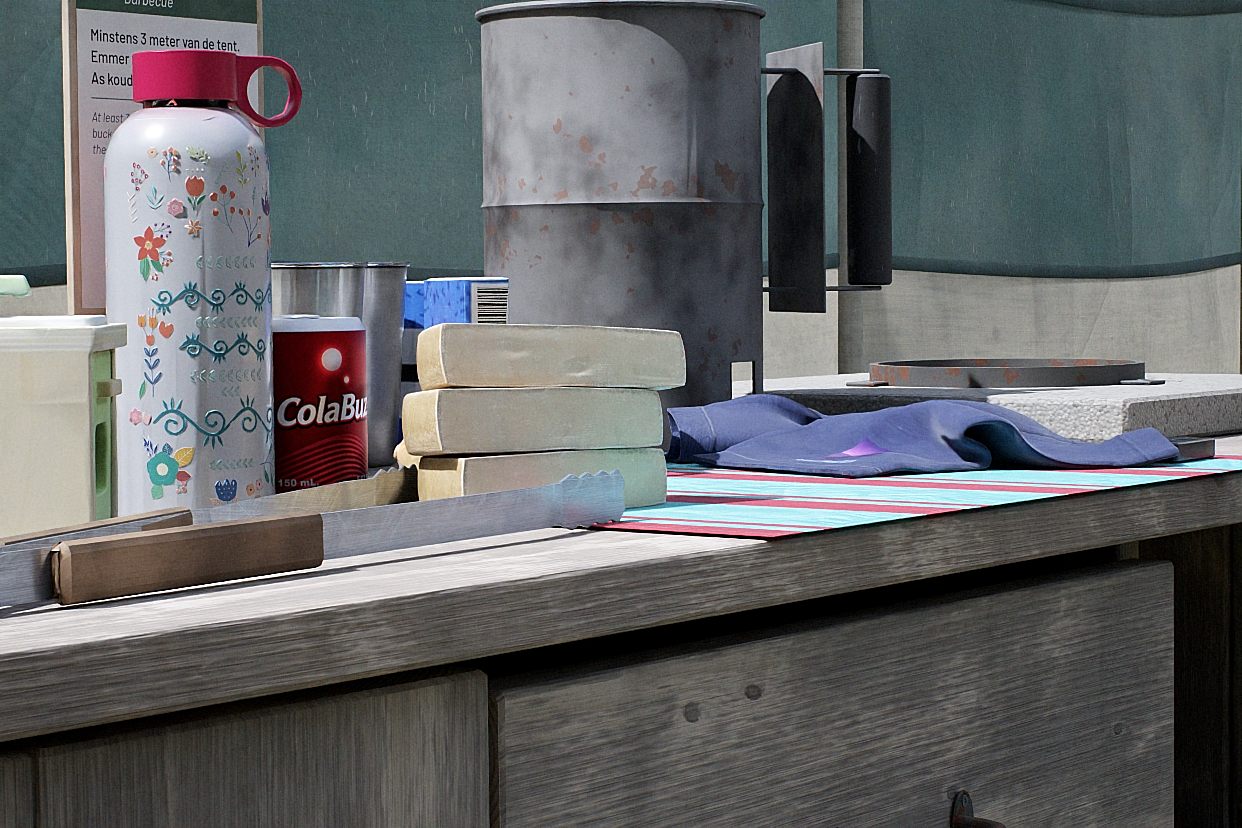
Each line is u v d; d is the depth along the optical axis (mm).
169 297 1251
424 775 1048
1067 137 3135
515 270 1733
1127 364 1975
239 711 978
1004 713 1388
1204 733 2120
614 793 1139
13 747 910
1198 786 2125
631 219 1701
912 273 2942
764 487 1450
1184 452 1594
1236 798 2107
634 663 1155
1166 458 1563
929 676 1331
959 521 1309
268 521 1053
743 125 1740
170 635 916
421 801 1047
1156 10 3332
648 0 1692
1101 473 1519
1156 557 2138
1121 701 1485
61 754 908
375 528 1114
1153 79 3308
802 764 1247
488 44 1752
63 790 909
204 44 1724
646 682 1155
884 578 1259
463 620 1032
